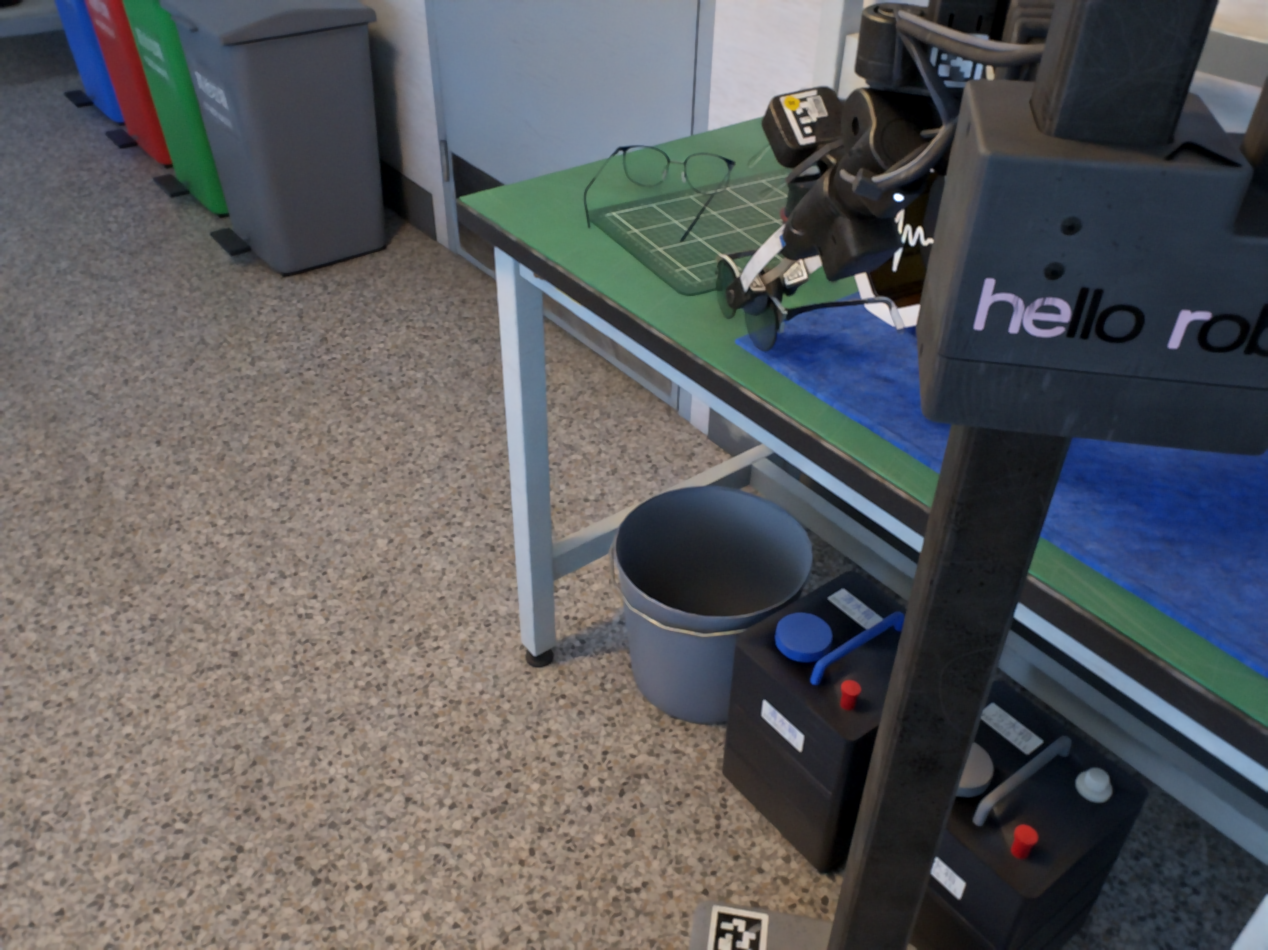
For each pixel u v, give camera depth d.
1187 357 0.342
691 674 1.490
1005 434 0.390
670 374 1.065
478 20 2.269
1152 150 0.318
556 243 1.129
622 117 1.992
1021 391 0.360
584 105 2.074
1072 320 0.341
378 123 2.853
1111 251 0.326
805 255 0.798
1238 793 1.250
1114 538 0.760
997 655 0.457
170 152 2.996
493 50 2.265
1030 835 1.092
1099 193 0.316
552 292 1.195
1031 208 0.322
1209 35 1.050
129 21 2.796
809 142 0.751
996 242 0.330
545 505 1.470
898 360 0.946
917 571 0.473
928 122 0.676
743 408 0.925
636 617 1.486
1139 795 1.169
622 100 1.973
